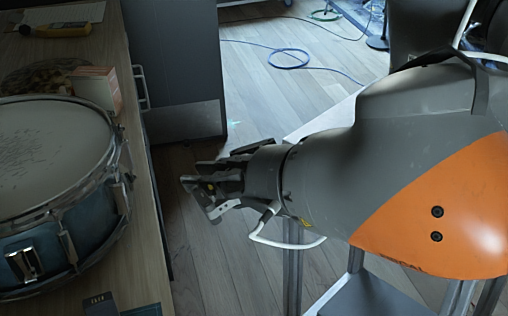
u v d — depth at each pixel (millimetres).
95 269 783
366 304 1471
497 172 321
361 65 3316
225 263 1947
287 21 4010
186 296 1825
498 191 316
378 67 3282
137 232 847
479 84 343
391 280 1850
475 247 319
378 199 349
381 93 355
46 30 1554
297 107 2901
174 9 2190
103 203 784
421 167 329
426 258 343
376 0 4322
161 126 2534
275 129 2717
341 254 1963
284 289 1385
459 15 792
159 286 751
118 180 783
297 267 1325
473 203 316
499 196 316
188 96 2465
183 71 2378
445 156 325
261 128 2730
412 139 335
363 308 1460
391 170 339
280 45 3630
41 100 929
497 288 1271
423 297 1783
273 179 455
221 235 2073
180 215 2182
